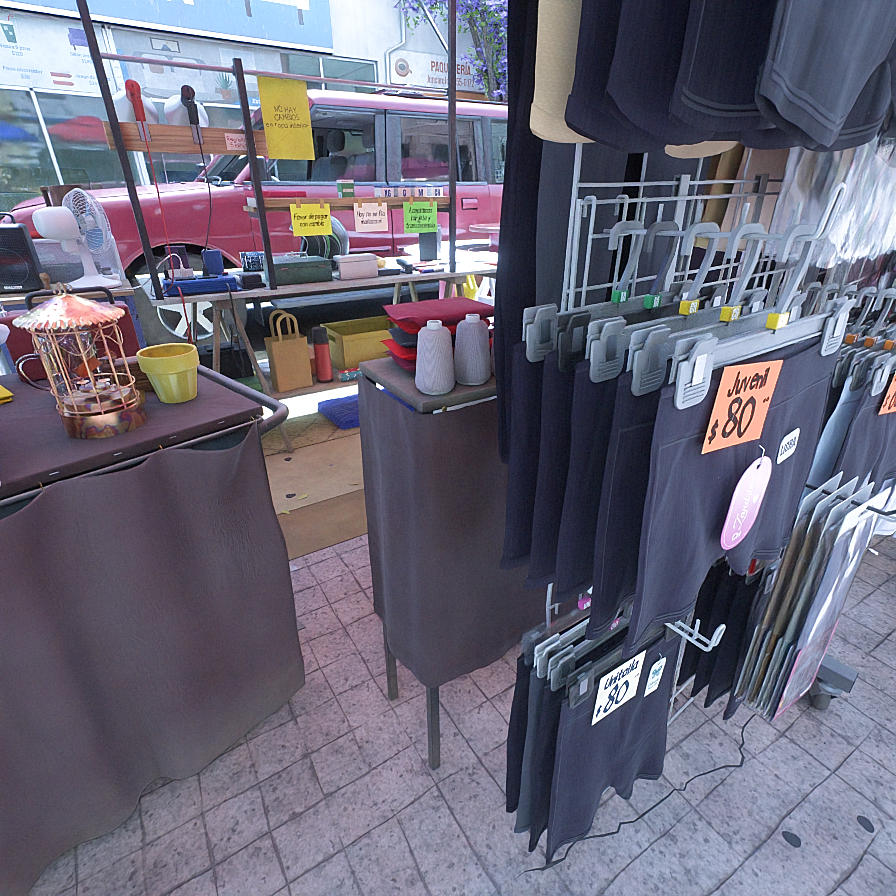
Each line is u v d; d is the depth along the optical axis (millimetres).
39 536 773
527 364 496
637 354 390
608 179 583
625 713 721
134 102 1693
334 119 4352
